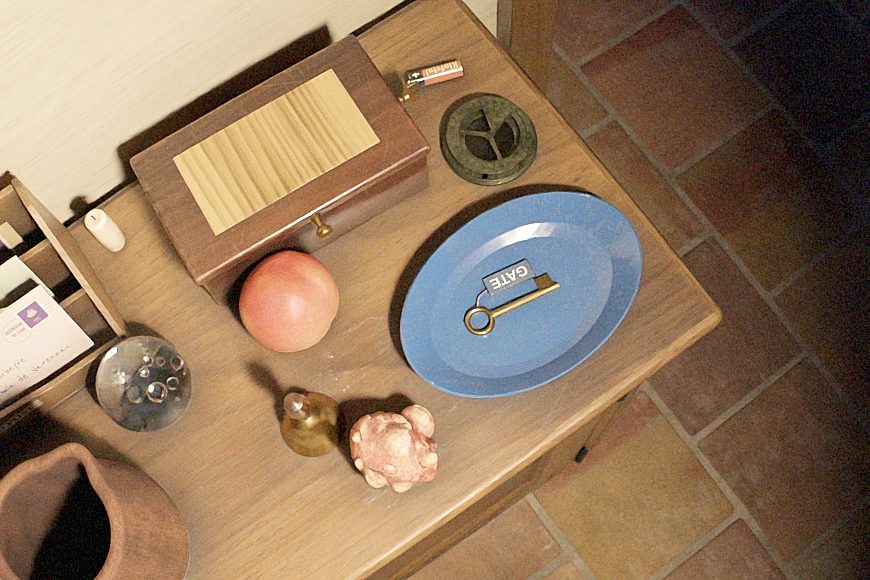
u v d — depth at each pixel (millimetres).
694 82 1861
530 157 930
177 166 864
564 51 1890
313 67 886
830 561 1608
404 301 911
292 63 999
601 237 907
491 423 877
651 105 1851
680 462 1669
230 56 924
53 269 869
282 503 866
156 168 866
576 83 1869
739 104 1845
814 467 1655
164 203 856
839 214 1777
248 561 853
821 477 1649
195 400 894
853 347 1708
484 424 877
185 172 862
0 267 809
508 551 1643
